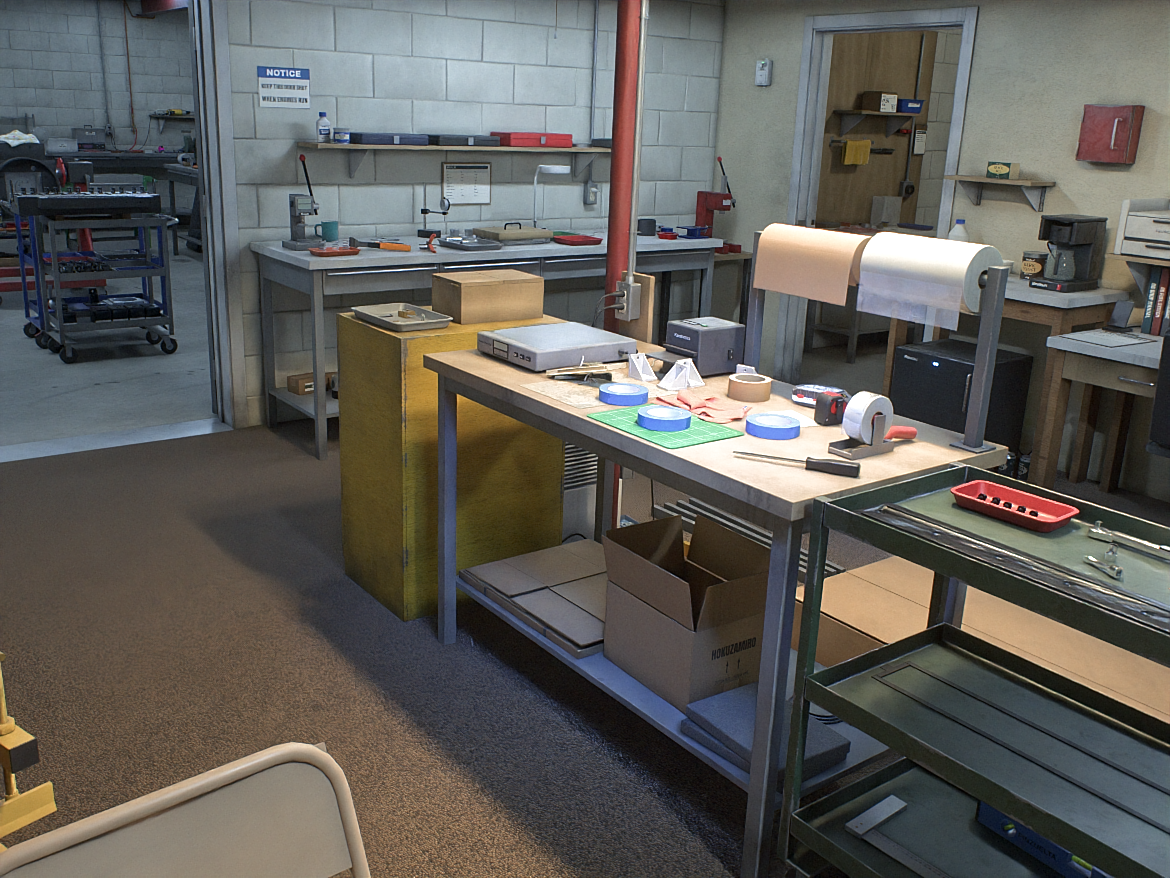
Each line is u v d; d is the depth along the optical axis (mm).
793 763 2106
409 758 2677
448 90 5534
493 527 3497
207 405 5684
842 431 2434
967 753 1889
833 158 7320
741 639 2573
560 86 5924
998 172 5043
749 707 2471
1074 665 2852
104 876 1179
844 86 7211
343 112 5234
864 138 7448
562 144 5751
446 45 5465
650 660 2630
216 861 1257
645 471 2351
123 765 2605
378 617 3407
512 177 5889
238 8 4829
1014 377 5071
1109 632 1547
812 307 7458
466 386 2922
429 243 5078
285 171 5138
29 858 1118
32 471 4593
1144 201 4407
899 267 2354
